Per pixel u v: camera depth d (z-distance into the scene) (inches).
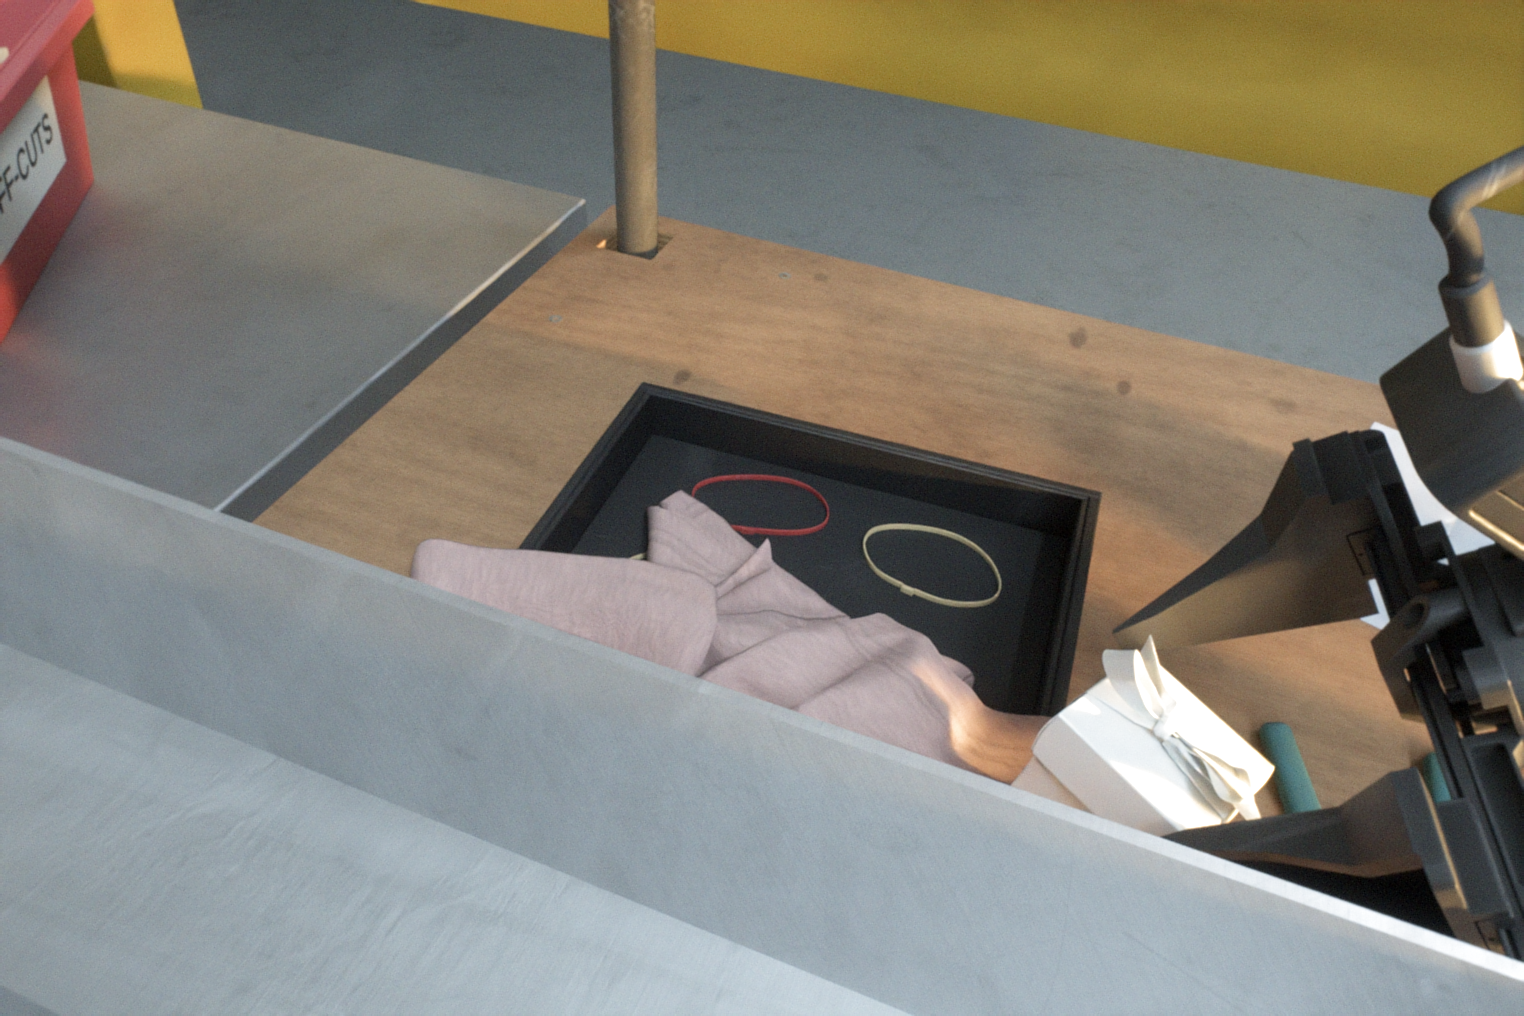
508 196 31.85
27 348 25.25
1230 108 30.44
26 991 10.64
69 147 29.39
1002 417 24.96
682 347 26.48
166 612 12.67
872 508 22.21
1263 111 30.18
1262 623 14.55
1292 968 9.42
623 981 10.98
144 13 44.63
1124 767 13.26
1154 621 14.54
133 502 12.34
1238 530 22.45
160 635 12.81
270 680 12.43
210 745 12.81
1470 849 10.43
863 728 16.29
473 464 22.91
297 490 22.07
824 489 22.58
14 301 25.99
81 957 10.91
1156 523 22.50
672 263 29.42
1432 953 8.99
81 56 44.19
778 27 33.79
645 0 25.83
